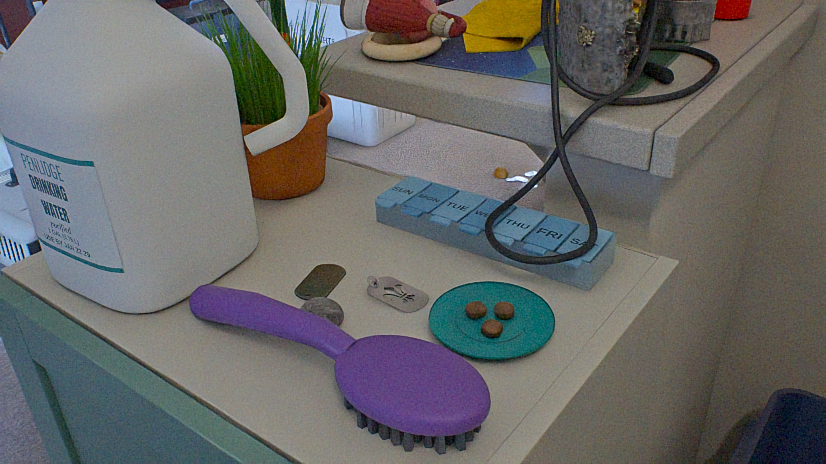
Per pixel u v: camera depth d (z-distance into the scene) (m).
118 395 0.496
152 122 0.483
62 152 0.477
